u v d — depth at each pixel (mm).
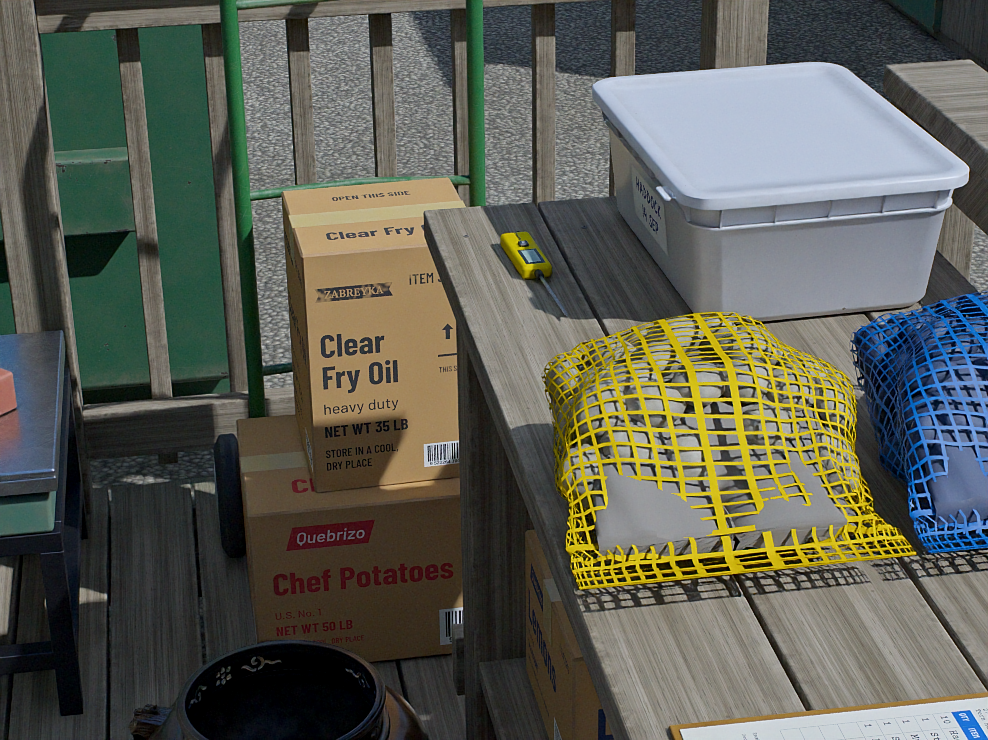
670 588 1581
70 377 3241
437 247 2242
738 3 3164
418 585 2890
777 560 1549
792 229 1980
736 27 3181
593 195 5535
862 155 2045
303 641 2525
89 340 4132
